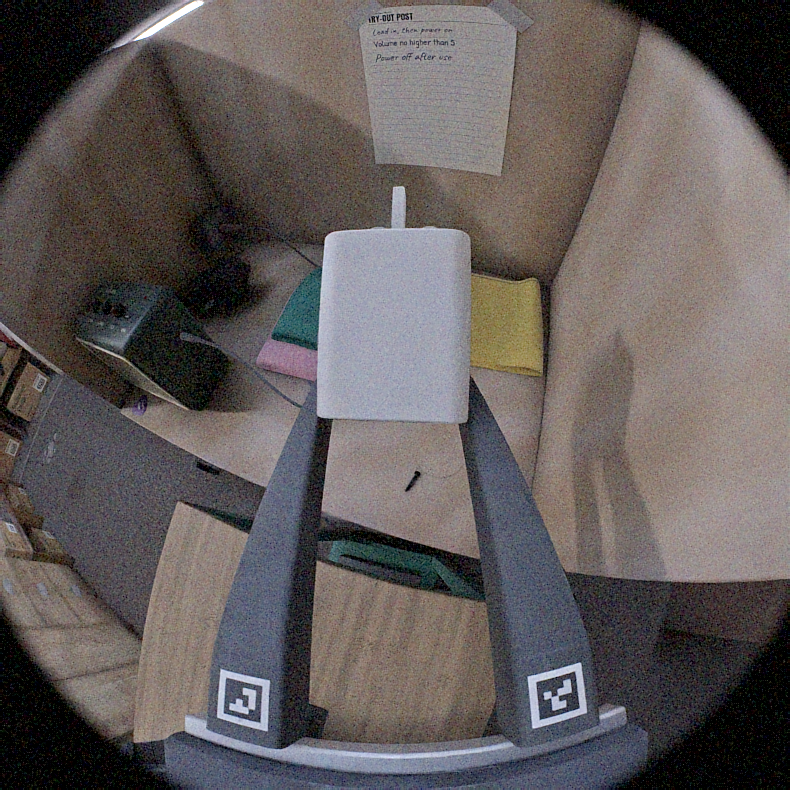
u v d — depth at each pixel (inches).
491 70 7.21
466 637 8.67
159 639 8.27
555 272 14.96
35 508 43.72
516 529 2.85
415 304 3.64
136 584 38.97
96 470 48.86
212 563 9.97
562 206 11.51
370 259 3.66
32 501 44.47
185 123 10.99
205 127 11.34
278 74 8.64
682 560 2.99
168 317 9.91
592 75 5.89
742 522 2.13
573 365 10.37
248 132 11.68
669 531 3.54
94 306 9.04
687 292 4.19
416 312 3.64
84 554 40.34
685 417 3.93
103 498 46.15
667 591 34.83
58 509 44.26
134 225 11.43
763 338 2.27
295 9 5.65
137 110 7.89
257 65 8.14
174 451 50.65
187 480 48.15
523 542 2.74
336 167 13.15
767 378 2.17
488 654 8.31
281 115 10.69
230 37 6.58
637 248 6.33
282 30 6.56
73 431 53.36
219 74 8.40
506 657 2.06
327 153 12.46
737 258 2.72
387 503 11.56
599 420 7.39
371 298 3.69
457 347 3.64
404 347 3.68
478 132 9.82
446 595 9.45
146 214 11.87
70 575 34.06
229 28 6.12
